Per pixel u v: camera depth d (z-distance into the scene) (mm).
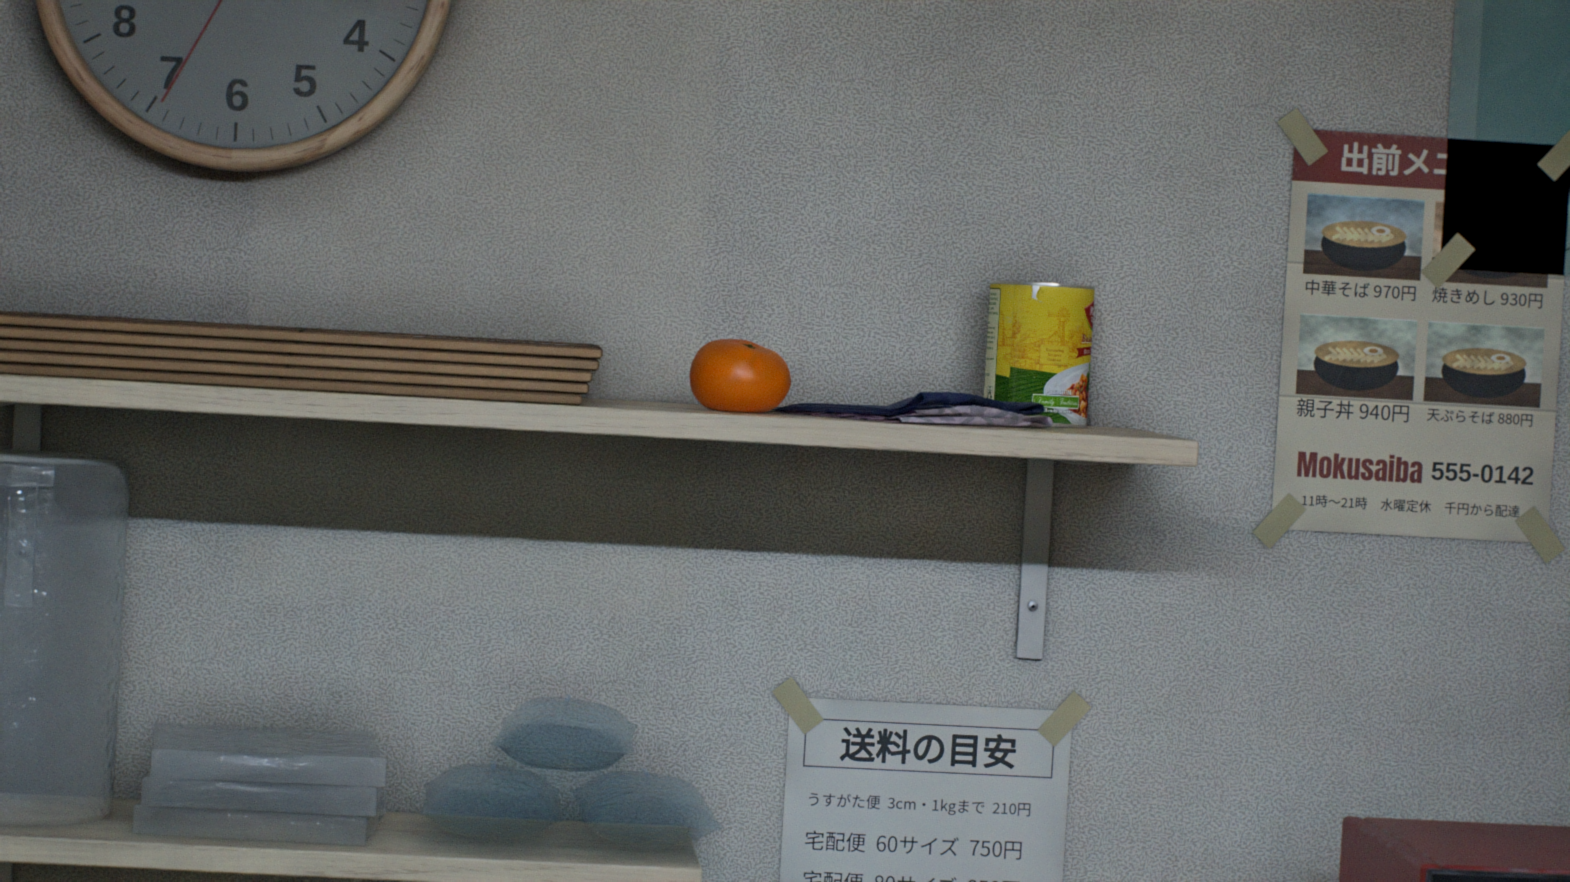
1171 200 2811
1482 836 2639
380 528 2778
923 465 2805
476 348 2526
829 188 2793
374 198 2769
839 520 2802
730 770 2803
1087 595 2817
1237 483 2822
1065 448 2550
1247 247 2817
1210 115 2811
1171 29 2807
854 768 2808
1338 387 2824
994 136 2800
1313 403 2823
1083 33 2802
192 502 2768
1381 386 2826
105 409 2761
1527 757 2846
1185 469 2819
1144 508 2818
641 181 2783
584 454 2787
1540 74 2826
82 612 2765
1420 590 2835
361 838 2636
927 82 2795
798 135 2790
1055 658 2817
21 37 2747
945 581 2809
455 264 2775
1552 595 2843
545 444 2785
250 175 2762
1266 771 2832
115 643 2767
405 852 2581
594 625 2792
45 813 2667
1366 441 2827
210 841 2579
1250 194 2815
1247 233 2816
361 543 2778
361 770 2784
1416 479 2830
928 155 2797
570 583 2790
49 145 2751
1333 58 2816
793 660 2803
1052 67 2801
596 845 2669
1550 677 2845
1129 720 2823
